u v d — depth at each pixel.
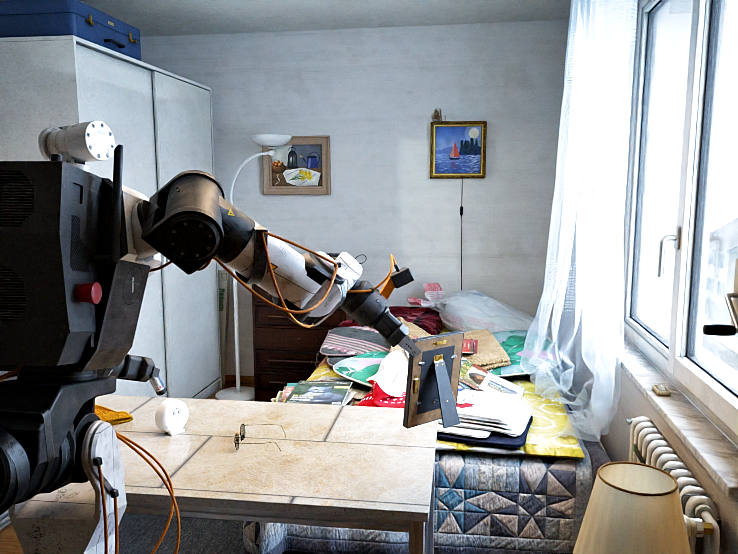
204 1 3.611
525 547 2.211
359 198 4.368
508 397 2.465
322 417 1.977
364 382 2.722
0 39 2.873
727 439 1.608
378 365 2.867
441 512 2.260
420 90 4.207
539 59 4.066
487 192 4.228
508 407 2.365
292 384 2.616
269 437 1.821
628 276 2.696
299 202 4.438
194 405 2.091
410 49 4.181
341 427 1.895
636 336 2.516
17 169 0.905
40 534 1.072
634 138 2.638
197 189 1.045
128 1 3.618
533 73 4.083
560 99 4.079
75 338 0.948
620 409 2.452
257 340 4.164
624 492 1.039
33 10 2.977
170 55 4.440
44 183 0.901
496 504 2.233
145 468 1.625
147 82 3.507
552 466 2.205
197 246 1.012
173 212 0.985
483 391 2.567
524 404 2.493
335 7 3.727
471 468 2.233
